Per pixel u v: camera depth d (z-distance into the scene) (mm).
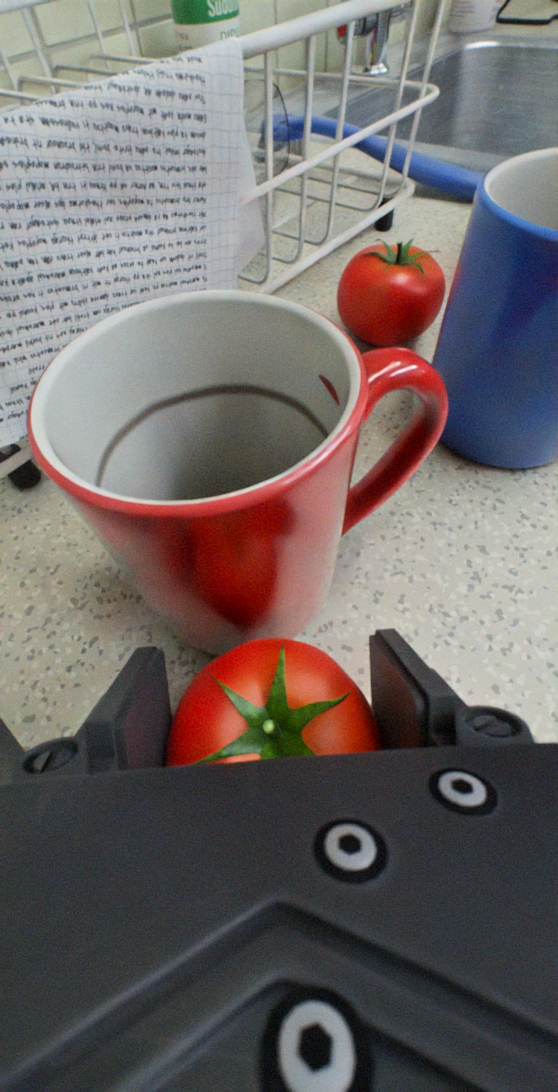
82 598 178
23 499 211
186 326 126
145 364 130
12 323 155
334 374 112
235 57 165
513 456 189
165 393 141
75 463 112
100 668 162
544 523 182
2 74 374
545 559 173
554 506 186
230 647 146
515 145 691
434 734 84
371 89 548
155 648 120
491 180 150
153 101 151
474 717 83
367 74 574
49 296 160
